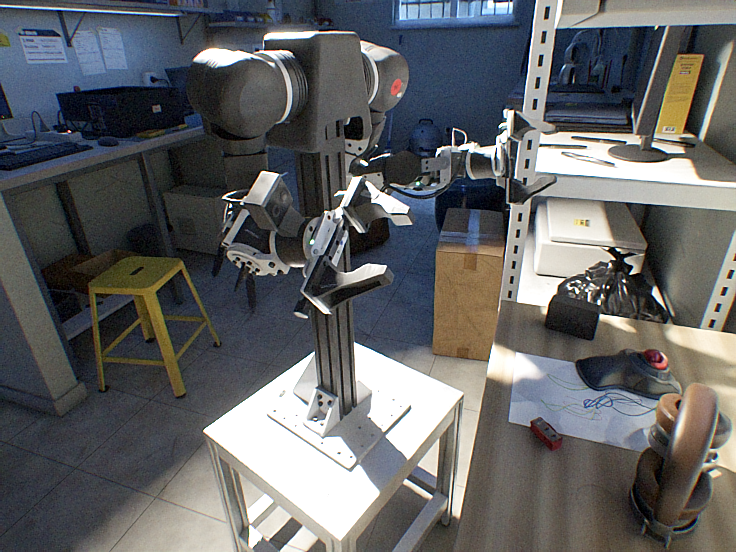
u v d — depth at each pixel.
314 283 0.434
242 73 0.557
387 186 0.900
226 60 0.563
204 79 0.575
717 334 0.819
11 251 1.453
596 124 1.286
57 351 1.646
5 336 1.579
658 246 1.492
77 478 1.442
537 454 0.593
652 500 0.482
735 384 0.702
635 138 1.216
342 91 0.692
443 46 4.474
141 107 2.122
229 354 1.999
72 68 2.348
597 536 0.494
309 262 0.475
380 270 0.418
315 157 0.752
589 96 1.869
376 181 0.908
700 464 0.440
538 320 0.872
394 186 0.929
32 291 1.532
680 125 1.244
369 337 2.091
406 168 0.869
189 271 2.737
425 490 1.257
